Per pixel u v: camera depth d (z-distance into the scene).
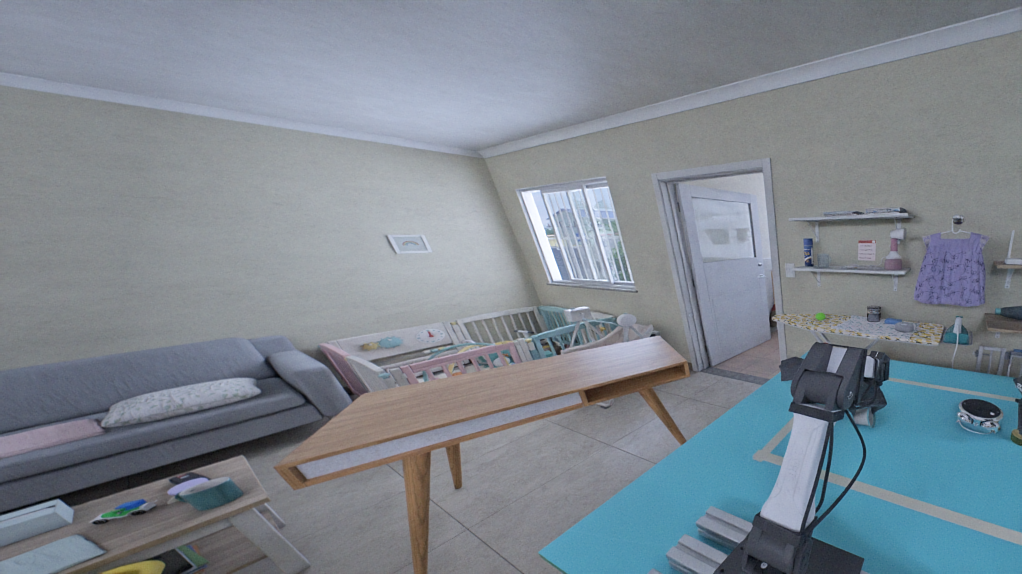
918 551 0.531
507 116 2.134
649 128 2.124
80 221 1.687
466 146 2.799
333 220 2.355
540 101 1.910
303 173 2.227
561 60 1.475
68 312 1.688
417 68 1.523
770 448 0.793
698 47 1.391
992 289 1.610
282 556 1.129
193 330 1.971
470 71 1.558
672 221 2.386
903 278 1.778
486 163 3.046
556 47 1.374
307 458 0.897
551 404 1.257
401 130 2.369
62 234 1.657
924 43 1.352
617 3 1.122
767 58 1.487
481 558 1.206
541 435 1.955
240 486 1.122
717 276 2.815
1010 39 1.258
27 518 0.940
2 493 1.311
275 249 2.172
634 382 1.502
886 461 0.742
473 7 1.130
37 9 1.105
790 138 1.758
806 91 1.638
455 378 1.401
